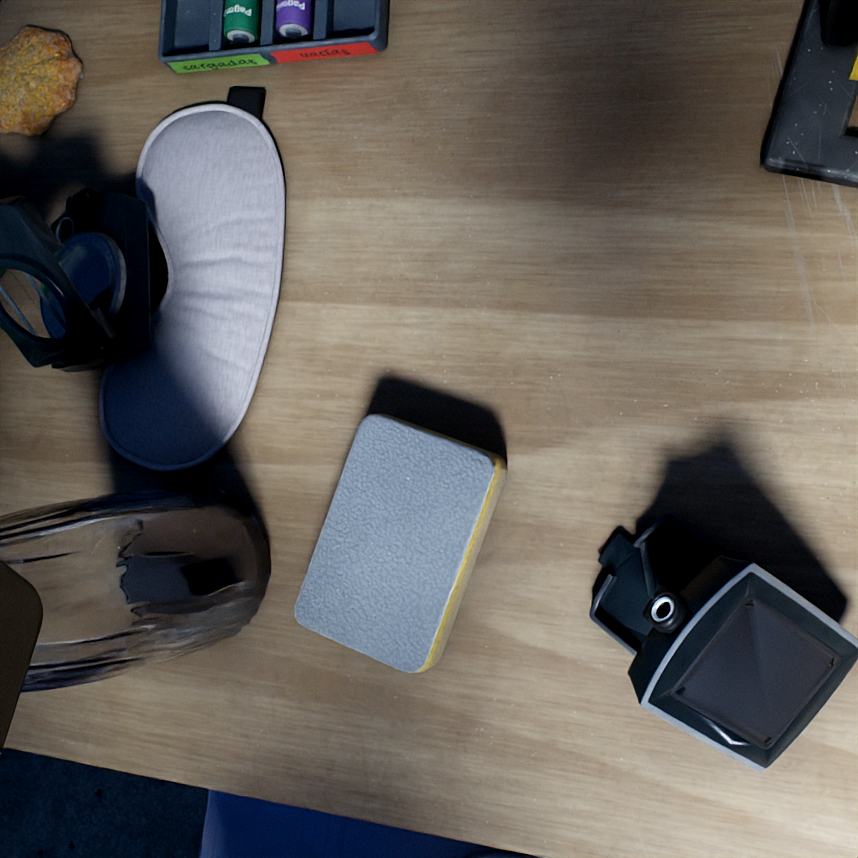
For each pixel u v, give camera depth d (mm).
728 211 429
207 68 510
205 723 479
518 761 433
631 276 439
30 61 537
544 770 430
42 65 535
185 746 481
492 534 446
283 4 479
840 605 401
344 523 433
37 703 508
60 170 536
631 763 419
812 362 413
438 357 462
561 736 429
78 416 517
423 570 421
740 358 422
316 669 465
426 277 468
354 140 486
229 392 485
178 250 502
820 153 409
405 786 447
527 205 456
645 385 433
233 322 486
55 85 534
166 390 490
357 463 434
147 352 500
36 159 541
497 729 437
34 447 524
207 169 495
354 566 430
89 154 531
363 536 430
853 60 387
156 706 488
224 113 504
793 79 415
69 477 516
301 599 436
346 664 461
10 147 547
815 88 412
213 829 653
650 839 414
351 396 473
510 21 467
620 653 425
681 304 431
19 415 528
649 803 416
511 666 438
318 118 493
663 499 426
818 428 410
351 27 488
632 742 420
